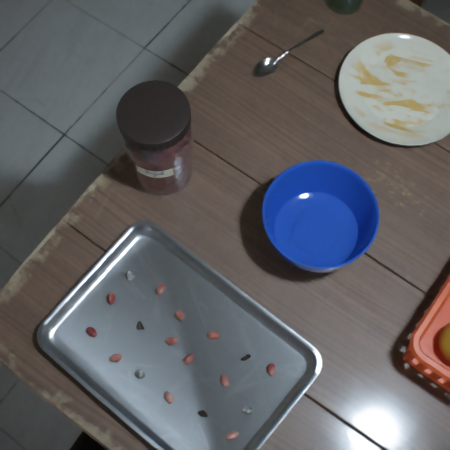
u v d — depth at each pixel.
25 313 0.938
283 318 0.935
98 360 0.912
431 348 0.914
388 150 1.021
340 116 1.041
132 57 1.965
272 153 1.020
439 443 0.874
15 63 1.964
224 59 1.077
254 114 1.043
